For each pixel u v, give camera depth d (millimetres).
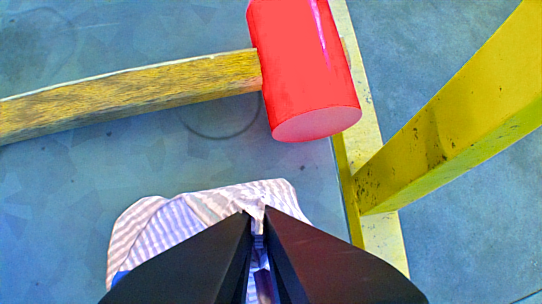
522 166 1143
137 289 79
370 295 75
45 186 317
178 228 305
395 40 1217
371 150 893
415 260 1037
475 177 1117
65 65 347
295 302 90
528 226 1091
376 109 1145
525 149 1161
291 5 308
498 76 392
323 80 292
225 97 352
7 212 307
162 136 337
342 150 905
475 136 447
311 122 308
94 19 363
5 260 296
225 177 333
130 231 308
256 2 322
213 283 83
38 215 310
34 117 305
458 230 1069
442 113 511
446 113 502
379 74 1177
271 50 308
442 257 1045
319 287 80
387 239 842
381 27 1225
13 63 344
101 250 308
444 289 1021
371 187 769
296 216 171
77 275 300
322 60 297
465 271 1039
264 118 350
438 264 1039
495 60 393
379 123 1134
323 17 312
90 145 330
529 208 1107
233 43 367
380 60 1191
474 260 1049
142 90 312
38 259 300
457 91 472
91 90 312
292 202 268
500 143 474
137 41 360
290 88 295
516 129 427
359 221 849
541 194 1124
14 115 306
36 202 312
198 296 77
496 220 1087
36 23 357
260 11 318
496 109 404
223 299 86
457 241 1060
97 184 322
